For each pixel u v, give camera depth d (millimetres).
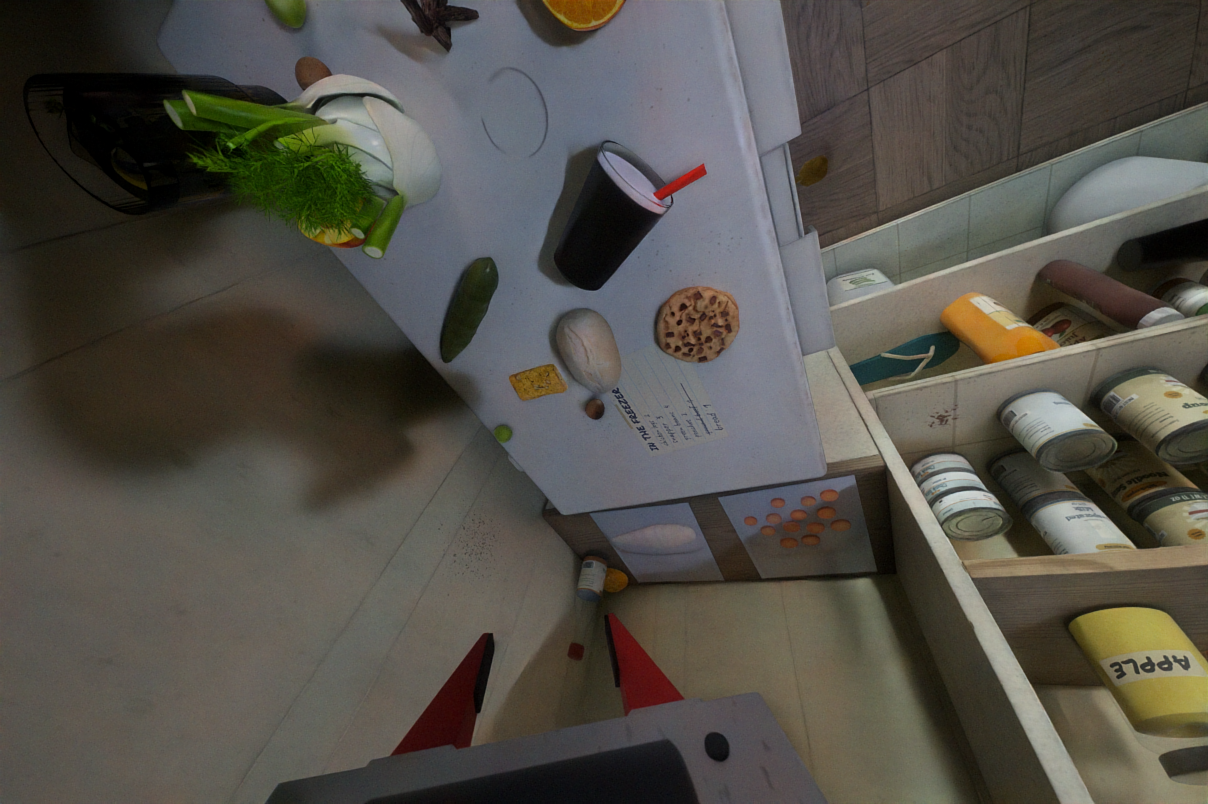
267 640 369
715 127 291
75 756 261
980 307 715
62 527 283
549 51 282
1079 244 678
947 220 965
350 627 434
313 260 501
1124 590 349
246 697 347
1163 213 628
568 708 716
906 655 586
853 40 865
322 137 241
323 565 425
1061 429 488
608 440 539
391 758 110
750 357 411
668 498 599
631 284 384
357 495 475
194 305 383
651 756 74
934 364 856
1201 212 616
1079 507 517
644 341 423
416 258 412
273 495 401
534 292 411
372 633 452
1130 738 437
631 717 101
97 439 308
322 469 448
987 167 960
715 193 319
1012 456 606
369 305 556
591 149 316
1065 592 366
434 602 531
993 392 558
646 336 419
